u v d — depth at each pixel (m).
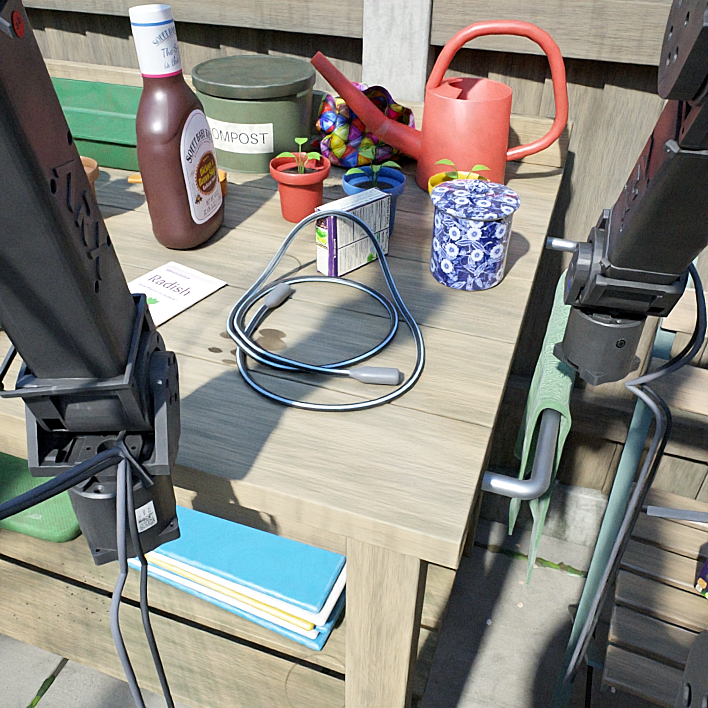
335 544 0.542
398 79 1.007
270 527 0.559
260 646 1.272
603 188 1.049
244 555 1.046
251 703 0.948
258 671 0.985
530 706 1.190
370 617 0.575
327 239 0.686
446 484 0.482
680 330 0.852
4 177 0.250
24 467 1.264
